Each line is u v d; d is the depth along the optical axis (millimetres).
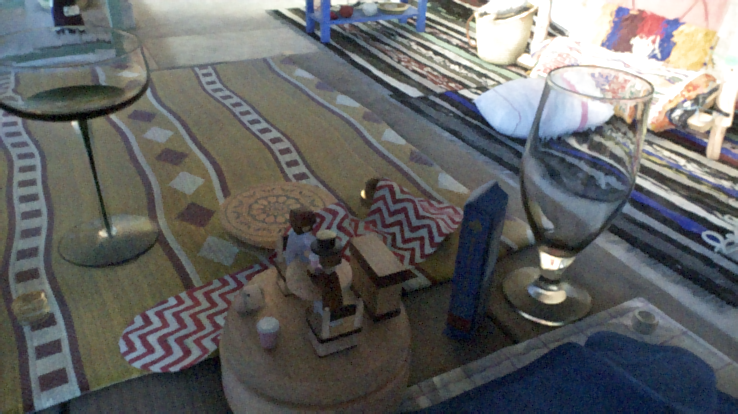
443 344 422
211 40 3523
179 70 887
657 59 2578
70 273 471
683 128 2619
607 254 526
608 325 445
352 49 3468
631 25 2697
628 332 439
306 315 355
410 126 753
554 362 393
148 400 371
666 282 1672
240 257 497
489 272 406
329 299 315
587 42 2974
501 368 403
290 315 354
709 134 2569
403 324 355
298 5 4378
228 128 720
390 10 3700
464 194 599
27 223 529
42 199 564
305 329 345
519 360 408
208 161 644
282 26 3859
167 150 663
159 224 535
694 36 2409
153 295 451
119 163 632
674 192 2114
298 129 726
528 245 530
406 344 349
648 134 2547
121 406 366
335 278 317
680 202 2052
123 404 368
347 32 3778
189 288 460
